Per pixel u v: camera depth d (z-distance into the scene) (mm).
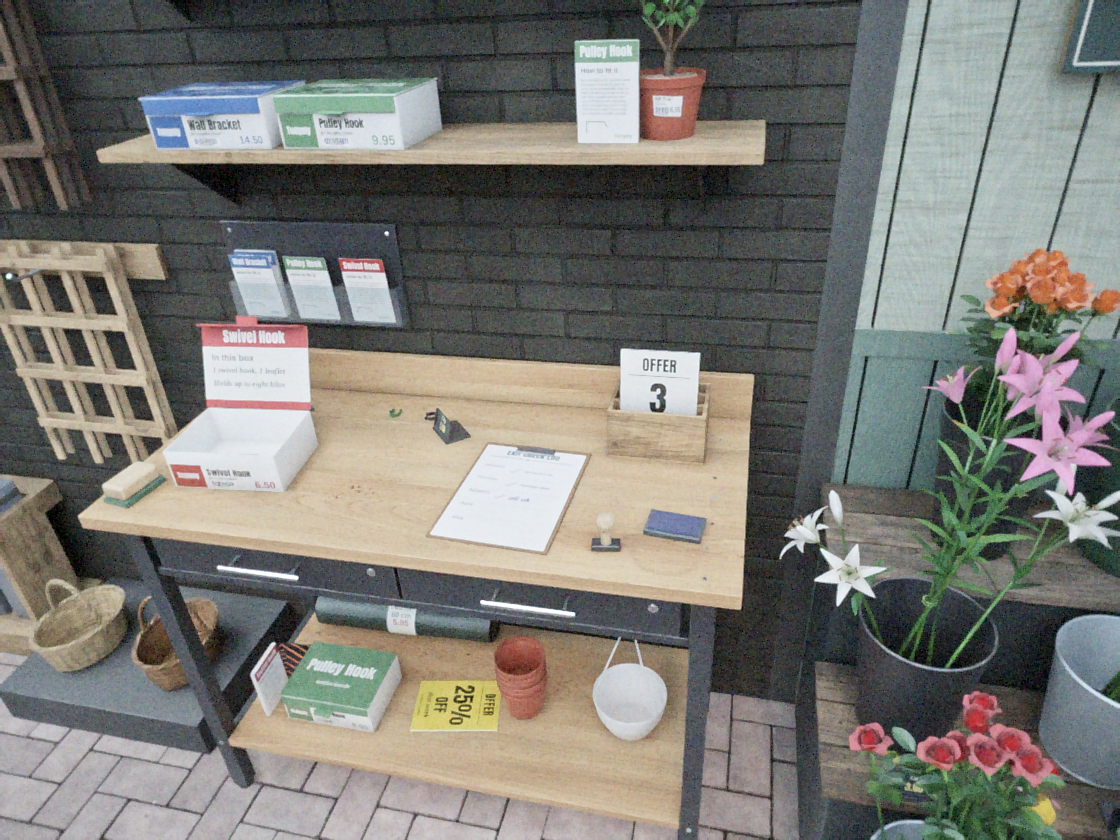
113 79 1611
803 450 1697
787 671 2056
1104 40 1170
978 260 1415
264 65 1523
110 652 2224
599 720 1859
